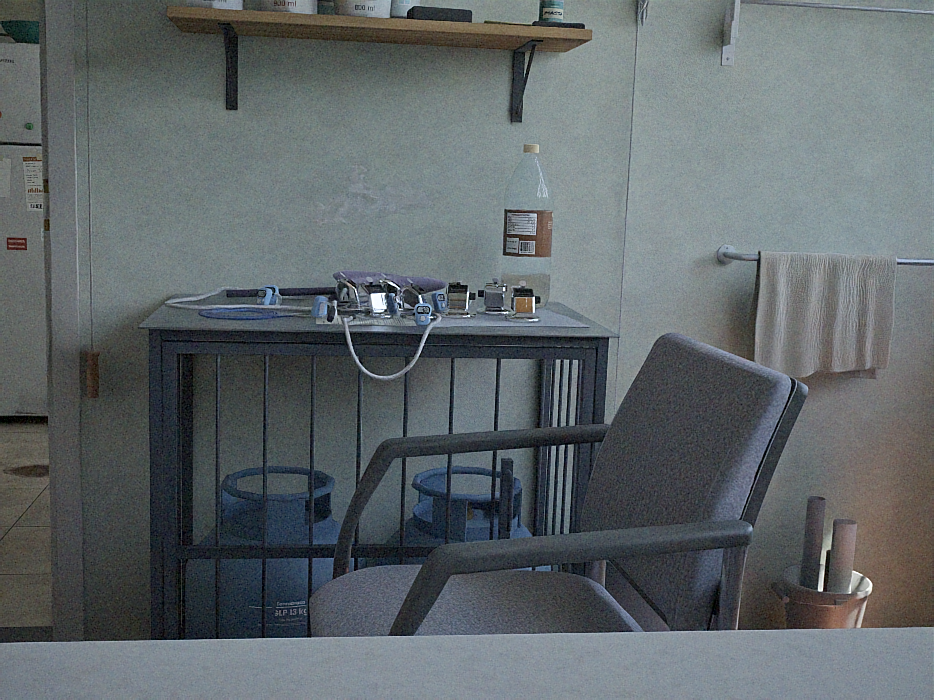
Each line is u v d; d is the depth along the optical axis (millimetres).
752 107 2457
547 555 1237
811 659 303
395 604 1517
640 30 2398
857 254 2544
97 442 2395
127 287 2350
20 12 4877
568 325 2071
